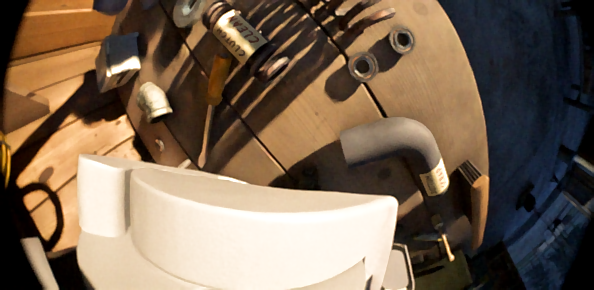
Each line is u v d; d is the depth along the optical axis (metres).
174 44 0.210
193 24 0.185
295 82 0.205
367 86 0.192
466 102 0.165
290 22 0.178
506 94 0.687
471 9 0.565
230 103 0.232
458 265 0.223
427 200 0.236
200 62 0.215
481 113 0.162
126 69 0.198
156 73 0.237
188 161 0.291
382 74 0.182
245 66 0.173
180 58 0.218
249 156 0.260
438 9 0.130
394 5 0.146
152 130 0.295
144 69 0.239
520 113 0.664
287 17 0.176
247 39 0.155
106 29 0.230
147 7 0.175
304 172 0.230
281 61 0.165
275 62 0.164
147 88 0.210
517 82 0.592
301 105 0.215
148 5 0.172
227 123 0.245
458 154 0.195
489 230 1.256
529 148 0.699
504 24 0.462
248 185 0.051
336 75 0.193
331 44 0.181
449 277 0.216
